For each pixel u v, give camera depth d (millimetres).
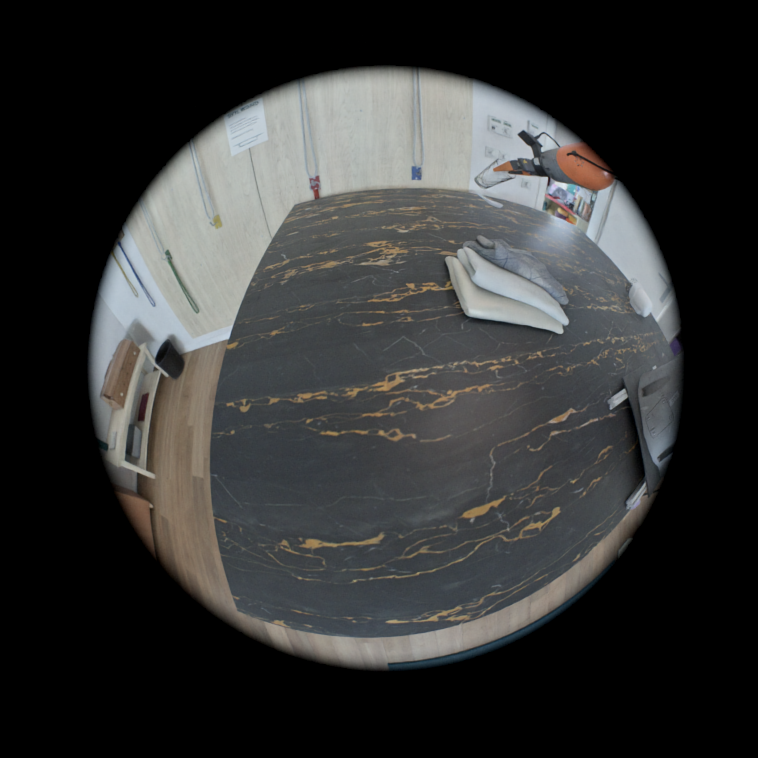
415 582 172
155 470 940
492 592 145
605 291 452
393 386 308
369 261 457
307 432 278
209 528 813
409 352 334
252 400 302
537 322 343
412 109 466
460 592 155
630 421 232
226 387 315
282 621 115
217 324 1433
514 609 496
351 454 264
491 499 223
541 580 133
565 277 456
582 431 248
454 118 495
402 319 367
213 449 259
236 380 321
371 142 649
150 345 1322
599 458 217
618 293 464
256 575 160
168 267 834
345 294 404
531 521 196
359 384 311
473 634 436
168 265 822
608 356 317
